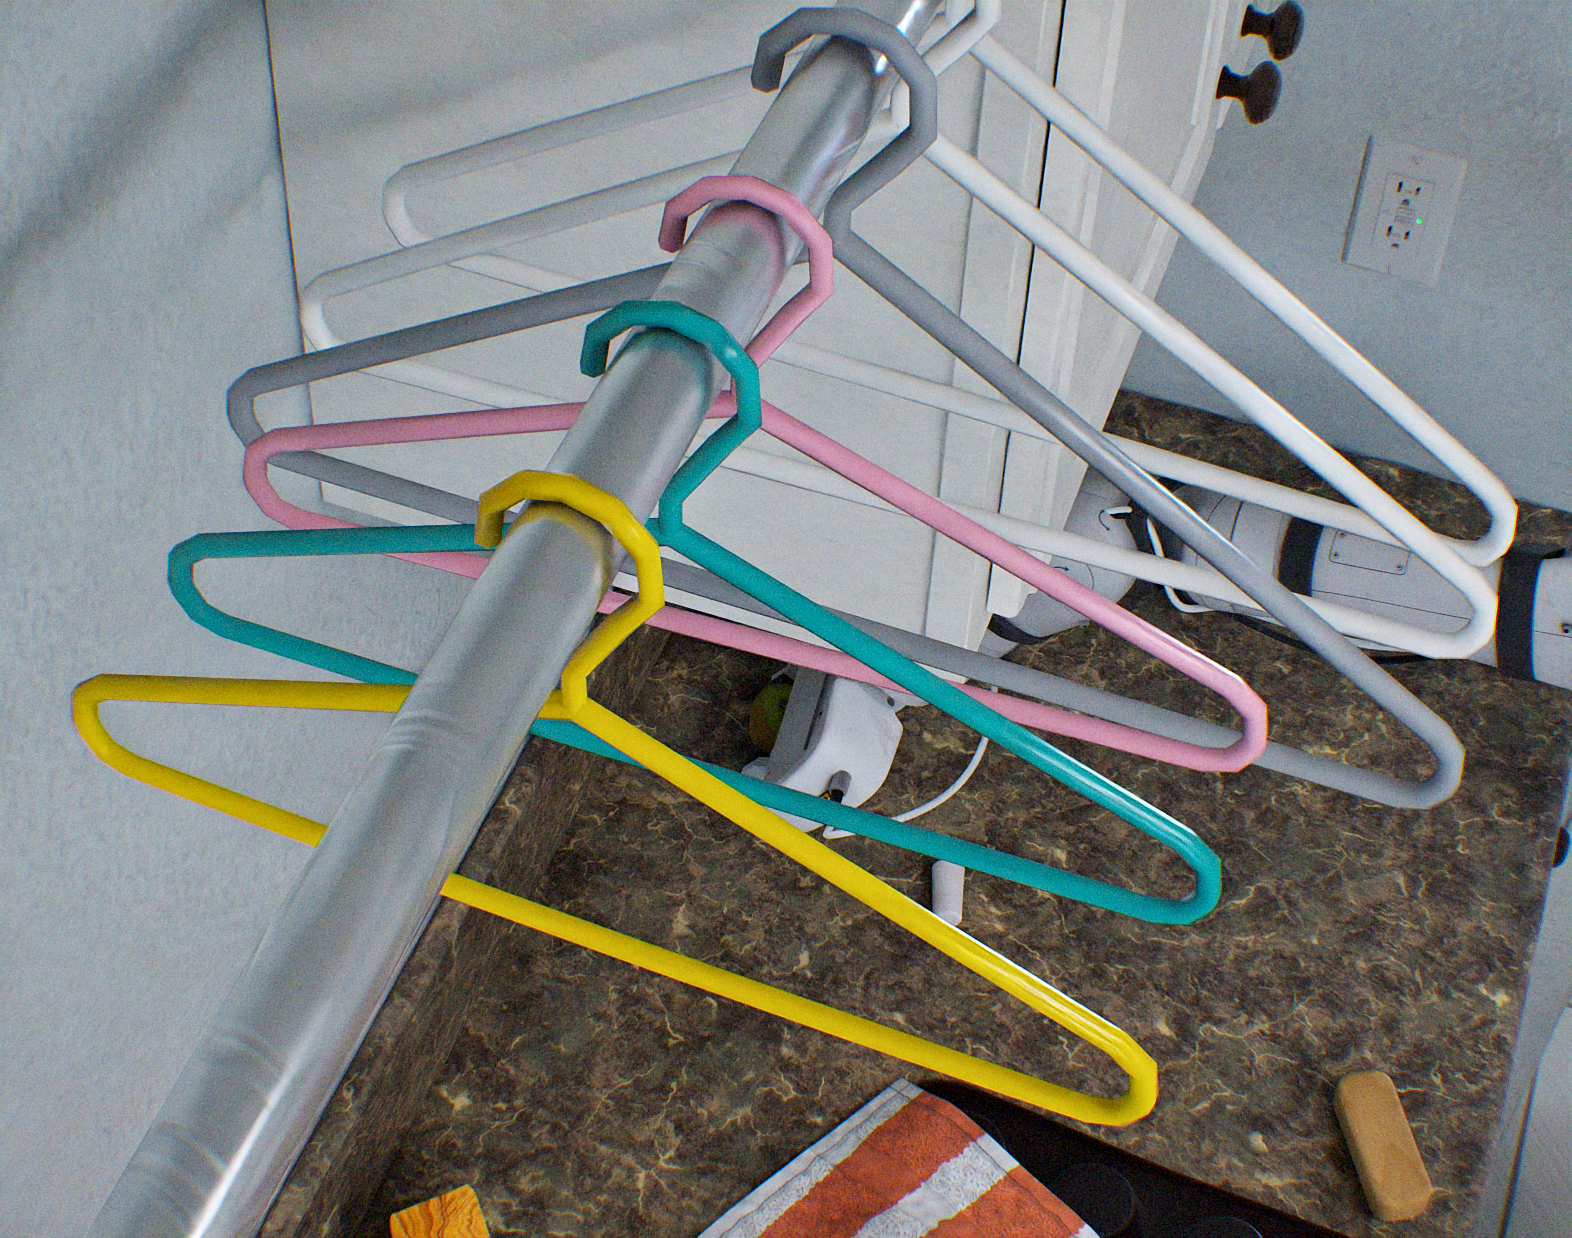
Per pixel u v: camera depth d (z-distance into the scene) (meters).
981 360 0.721
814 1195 1.469
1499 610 1.343
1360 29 1.675
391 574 1.276
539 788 1.563
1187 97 1.202
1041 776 1.700
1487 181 1.721
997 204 0.758
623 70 0.931
